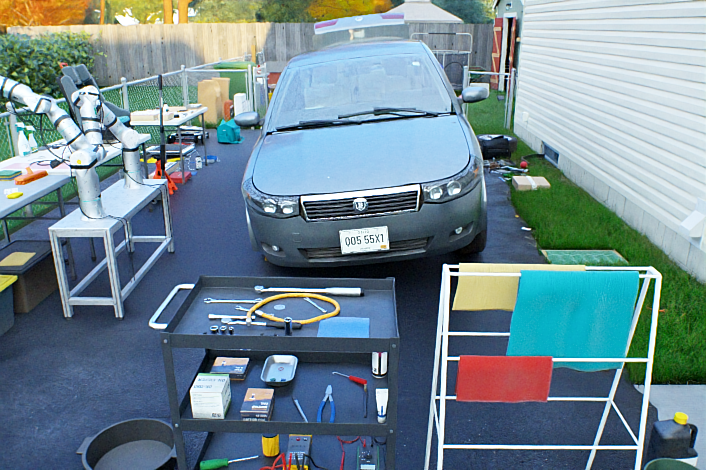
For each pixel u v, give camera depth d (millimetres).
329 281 2147
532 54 8664
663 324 3469
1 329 3366
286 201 3788
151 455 2437
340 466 2146
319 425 1847
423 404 2798
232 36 17060
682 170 4383
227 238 4975
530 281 1780
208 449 2238
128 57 17335
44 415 2682
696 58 4178
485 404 2797
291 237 3835
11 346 3264
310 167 3978
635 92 5196
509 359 1836
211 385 1928
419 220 3738
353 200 3711
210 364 2241
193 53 17251
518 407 2773
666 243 4624
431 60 5099
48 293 3887
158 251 4301
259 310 1955
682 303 3666
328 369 2215
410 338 3394
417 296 3923
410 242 3856
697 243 4157
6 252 3809
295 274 4262
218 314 1966
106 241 3401
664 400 2814
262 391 1992
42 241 4010
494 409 2759
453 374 3041
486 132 9596
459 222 3836
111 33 17107
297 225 3790
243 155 8159
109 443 2448
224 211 5697
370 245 3760
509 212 5704
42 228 5203
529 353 1870
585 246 4740
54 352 3212
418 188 3701
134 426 2501
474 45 16961
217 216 5547
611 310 1808
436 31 16861
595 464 2398
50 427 2601
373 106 4939
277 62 16681
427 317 3640
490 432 2600
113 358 3163
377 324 1907
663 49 4688
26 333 3407
